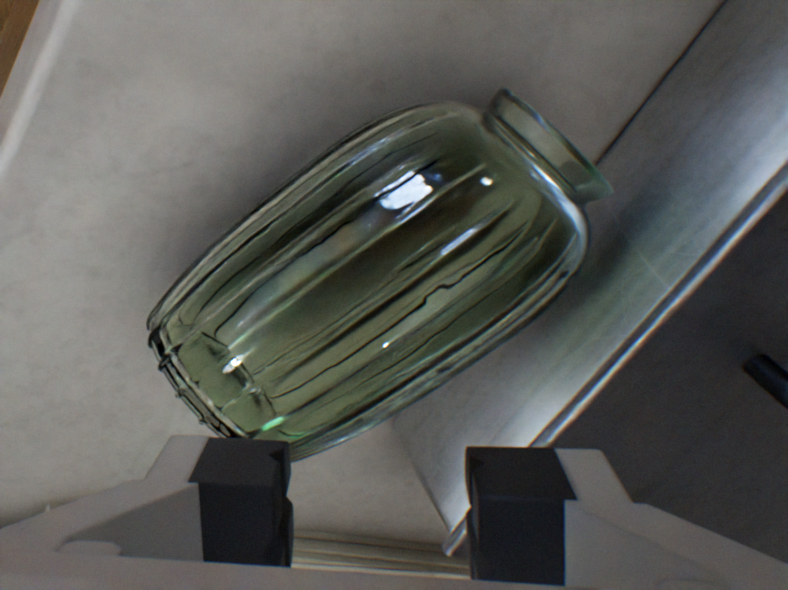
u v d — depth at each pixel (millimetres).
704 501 307
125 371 318
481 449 109
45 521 93
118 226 283
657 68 279
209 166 276
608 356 269
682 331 258
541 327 296
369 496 377
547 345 291
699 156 260
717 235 248
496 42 266
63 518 94
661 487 299
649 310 261
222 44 254
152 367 319
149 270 295
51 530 91
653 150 275
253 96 265
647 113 281
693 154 262
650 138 277
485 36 265
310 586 65
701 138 261
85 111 260
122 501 98
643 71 279
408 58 265
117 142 267
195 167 275
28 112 258
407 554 390
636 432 281
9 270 287
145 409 330
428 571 387
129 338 310
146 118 264
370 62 264
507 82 274
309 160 280
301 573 68
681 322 256
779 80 244
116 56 251
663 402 274
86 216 280
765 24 253
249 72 260
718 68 262
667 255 260
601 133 290
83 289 295
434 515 391
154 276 297
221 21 250
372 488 375
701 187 257
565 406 279
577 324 283
